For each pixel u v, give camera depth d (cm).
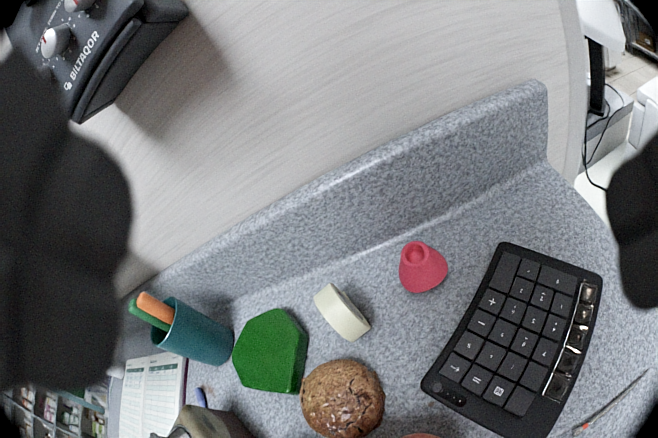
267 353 22.0
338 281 26.3
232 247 24.7
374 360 18.7
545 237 16.3
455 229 22.6
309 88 16.7
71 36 5.0
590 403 5.7
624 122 27.8
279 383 19.1
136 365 34.2
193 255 26.4
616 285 9.1
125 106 14.6
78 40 5.5
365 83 16.8
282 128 18.8
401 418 14.1
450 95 17.5
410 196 22.2
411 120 19.2
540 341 10.7
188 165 19.9
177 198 22.2
